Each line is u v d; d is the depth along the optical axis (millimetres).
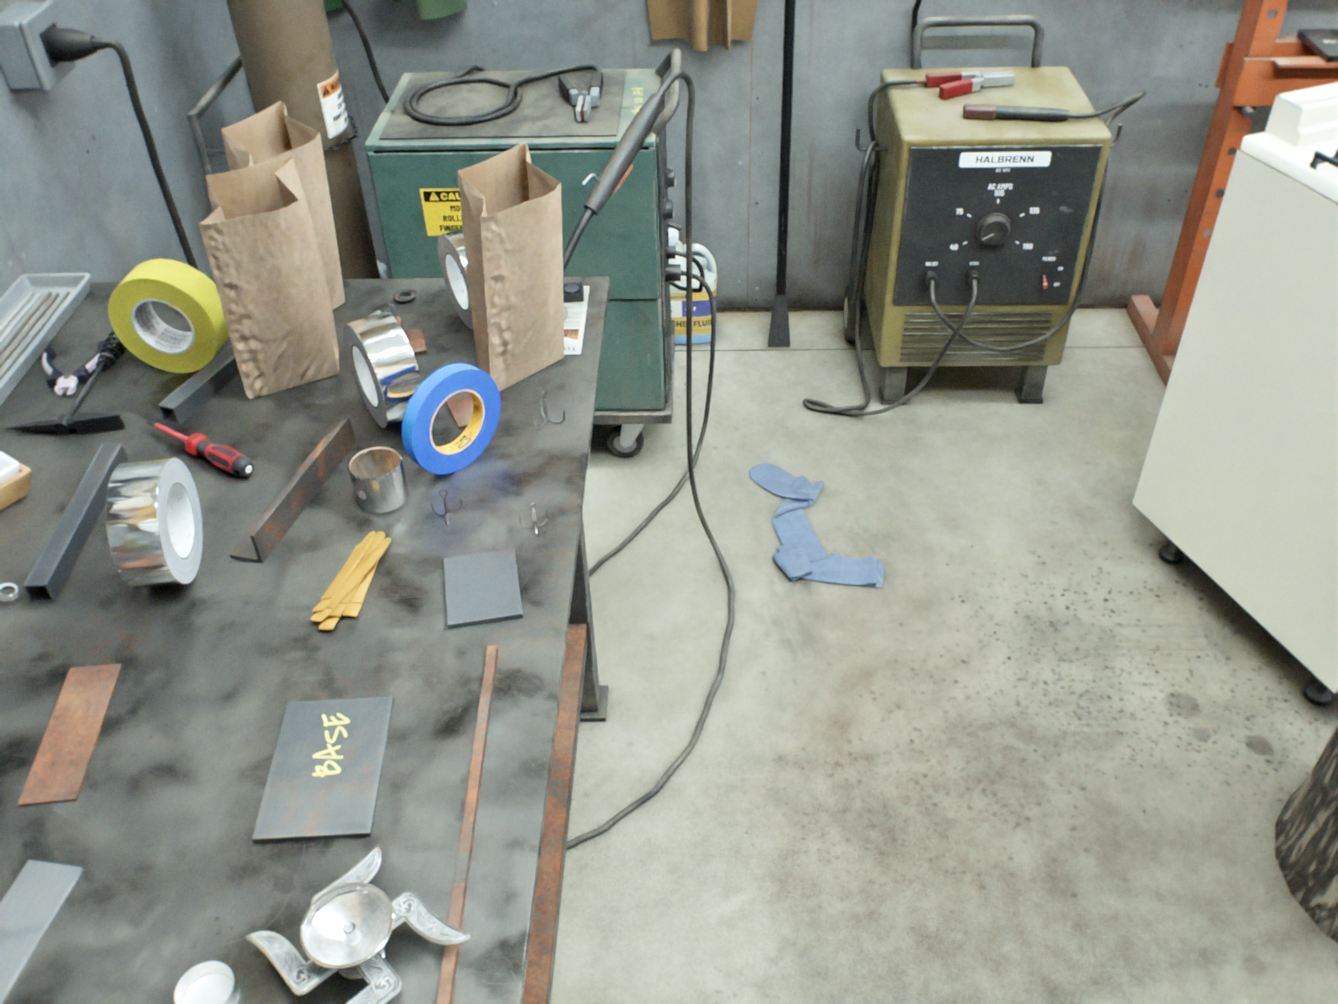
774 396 2962
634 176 2276
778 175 3018
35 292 1720
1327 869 1801
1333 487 1950
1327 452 1943
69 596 1236
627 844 1981
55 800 1035
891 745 2124
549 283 1437
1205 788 2038
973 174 2502
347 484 1368
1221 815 1996
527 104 2373
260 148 1530
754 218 3097
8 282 1834
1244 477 2136
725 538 2560
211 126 2588
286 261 1385
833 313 3255
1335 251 1829
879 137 2784
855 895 1897
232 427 1459
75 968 917
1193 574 2441
